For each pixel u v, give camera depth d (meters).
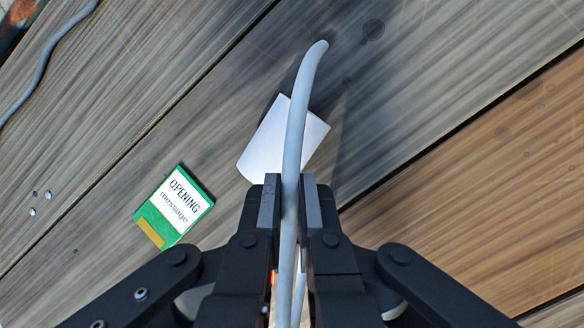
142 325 0.057
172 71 0.211
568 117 0.163
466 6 0.166
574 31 0.157
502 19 0.163
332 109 0.190
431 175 0.183
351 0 0.178
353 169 0.193
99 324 0.052
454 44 0.170
